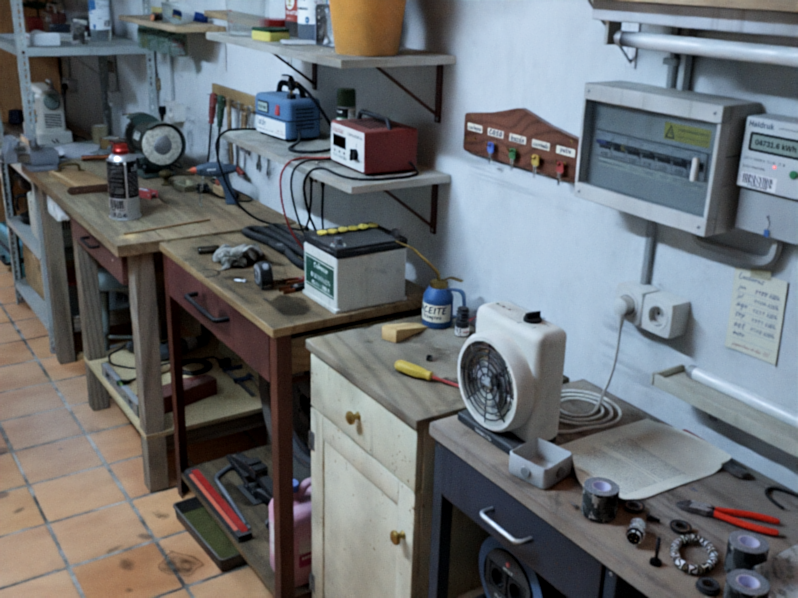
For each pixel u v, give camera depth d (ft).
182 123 12.690
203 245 9.072
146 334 9.515
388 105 8.197
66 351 13.171
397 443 6.261
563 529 4.890
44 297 13.320
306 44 7.684
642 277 5.900
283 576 7.904
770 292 5.168
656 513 4.953
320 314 7.400
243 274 8.279
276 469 7.571
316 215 9.736
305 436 9.455
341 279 7.337
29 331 14.318
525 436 5.496
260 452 10.401
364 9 6.829
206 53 11.550
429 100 7.654
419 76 7.719
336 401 6.948
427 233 8.006
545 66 6.414
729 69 5.166
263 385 9.960
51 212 11.355
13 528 9.448
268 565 8.479
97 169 12.103
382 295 7.609
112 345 13.703
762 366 5.305
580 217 6.365
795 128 4.657
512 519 5.301
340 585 7.477
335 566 7.499
